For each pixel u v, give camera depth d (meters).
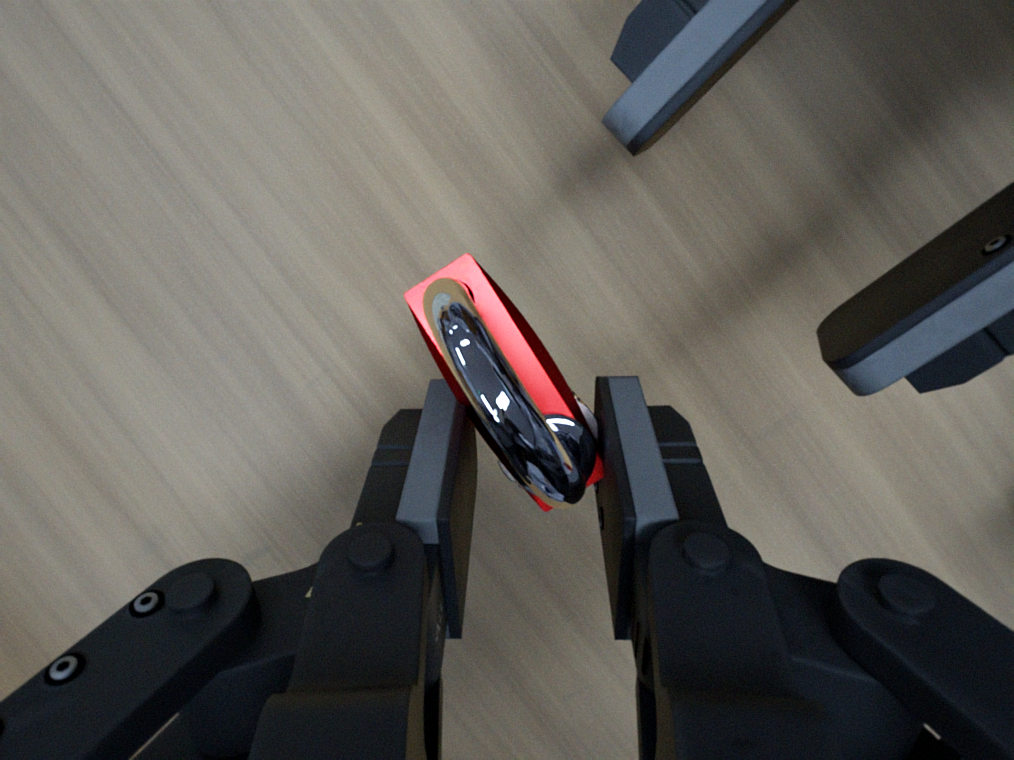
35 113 0.207
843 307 0.106
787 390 0.193
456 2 0.189
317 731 0.052
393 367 0.205
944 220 0.183
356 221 0.200
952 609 0.065
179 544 0.221
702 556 0.070
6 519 0.228
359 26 0.193
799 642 0.068
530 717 0.216
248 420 0.213
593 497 0.204
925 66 0.178
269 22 0.195
